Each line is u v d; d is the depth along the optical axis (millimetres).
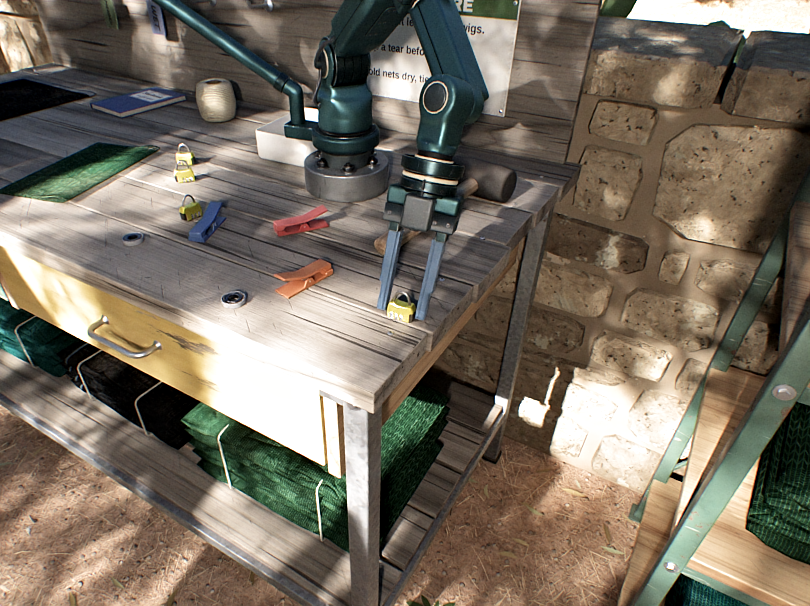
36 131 1240
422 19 616
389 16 717
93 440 1364
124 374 1354
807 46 1012
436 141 583
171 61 1468
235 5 1270
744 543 815
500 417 1444
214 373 780
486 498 1492
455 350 1549
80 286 862
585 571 1330
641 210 1110
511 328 1299
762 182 957
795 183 932
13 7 1773
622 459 1444
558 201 1006
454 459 1311
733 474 686
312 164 953
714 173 989
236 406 797
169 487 1254
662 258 1138
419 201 588
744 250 1039
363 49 801
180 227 874
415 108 1168
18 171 1058
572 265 1253
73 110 1359
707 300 1136
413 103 1165
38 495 1509
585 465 1548
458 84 563
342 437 713
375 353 632
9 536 1412
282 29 1238
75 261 795
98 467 1348
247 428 1134
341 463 739
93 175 1022
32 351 1523
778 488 741
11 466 1586
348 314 691
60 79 1599
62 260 804
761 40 1057
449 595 1286
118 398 1346
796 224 828
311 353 632
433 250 632
